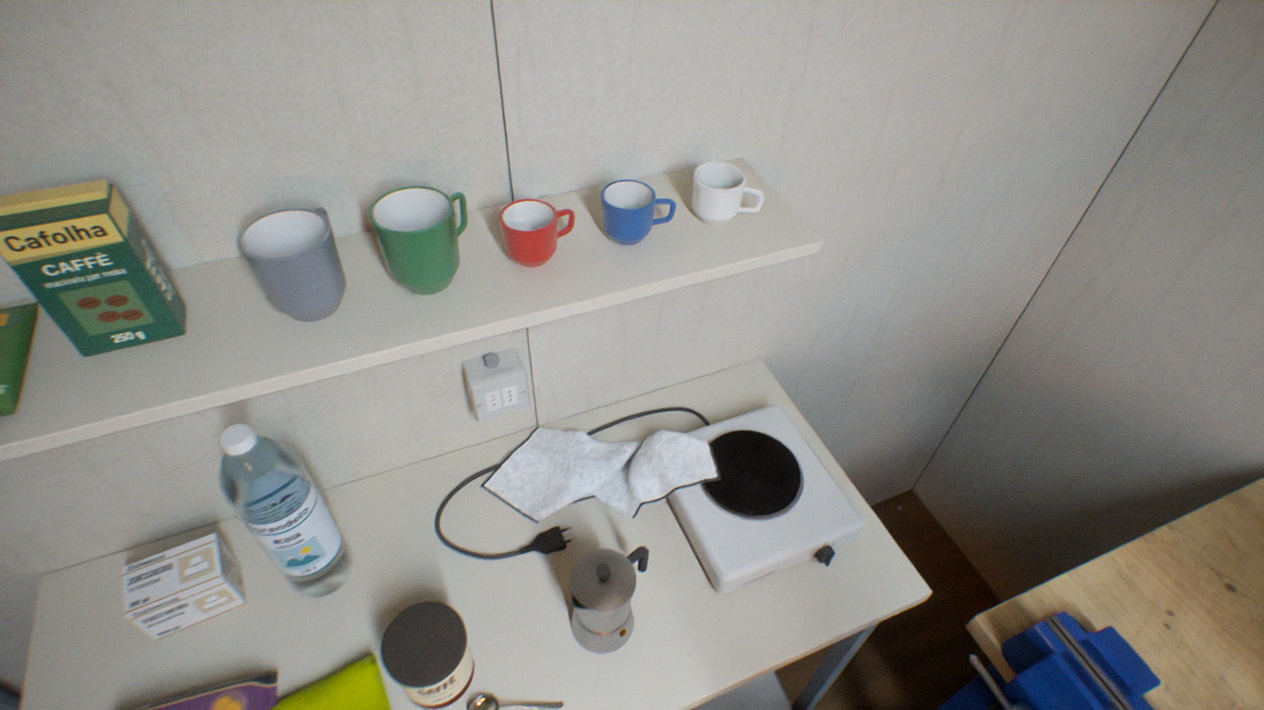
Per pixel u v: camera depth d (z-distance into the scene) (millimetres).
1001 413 1750
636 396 1225
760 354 1290
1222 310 1215
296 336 668
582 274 750
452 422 1077
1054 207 1342
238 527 1016
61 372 625
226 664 885
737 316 1179
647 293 752
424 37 666
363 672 849
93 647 892
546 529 1036
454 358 982
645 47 765
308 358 650
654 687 889
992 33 958
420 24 657
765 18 800
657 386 1230
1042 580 1773
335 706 832
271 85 642
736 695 1450
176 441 888
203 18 586
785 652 927
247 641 906
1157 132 1236
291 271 619
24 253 553
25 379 618
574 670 899
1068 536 1659
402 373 962
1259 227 1131
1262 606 1003
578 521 1047
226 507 1009
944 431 1940
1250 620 987
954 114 1042
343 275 679
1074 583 1014
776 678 1479
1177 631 971
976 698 1112
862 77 920
